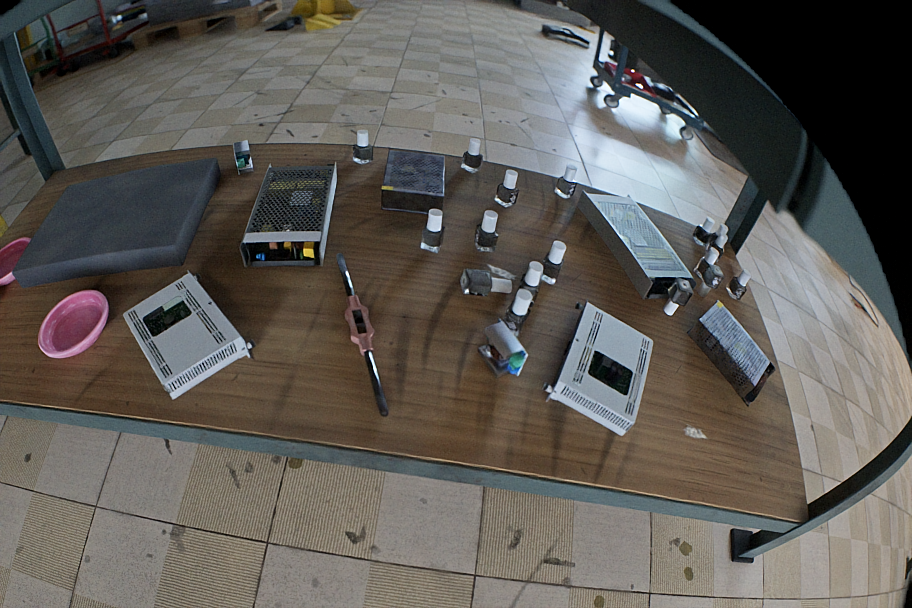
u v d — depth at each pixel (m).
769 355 0.609
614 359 0.557
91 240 0.668
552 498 0.735
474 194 0.738
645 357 0.584
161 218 0.672
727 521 0.541
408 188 0.684
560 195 0.745
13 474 0.784
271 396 0.592
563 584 0.683
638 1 0.172
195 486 0.763
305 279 0.663
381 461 0.573
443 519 0.730
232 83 1.376
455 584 0.693
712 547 0.685
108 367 0.623
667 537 0.699
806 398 0.796
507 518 0.726
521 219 0.712
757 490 0.519
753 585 0.650
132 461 0.784
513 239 0.691
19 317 0.680
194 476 0.769
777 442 0.546
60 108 1.541
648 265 0.623
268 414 0.583
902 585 0.522
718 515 0.529
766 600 0.635
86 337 0.609
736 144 0.162
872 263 0.091
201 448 0.787
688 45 0.148
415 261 0.671
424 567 0.704
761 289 0.933
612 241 0.673
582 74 1.497
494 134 1.151
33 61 1.813
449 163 0.778
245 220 0.724
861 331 0.919
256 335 0.628
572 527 0.715
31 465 0.790
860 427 0.760
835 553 0.643
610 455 0.548
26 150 1.294
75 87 1.679
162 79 1.493
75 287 0.693
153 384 0.607
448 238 0.691
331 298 0.647
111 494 0.762
